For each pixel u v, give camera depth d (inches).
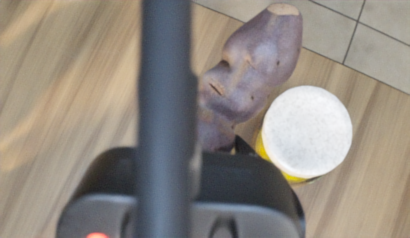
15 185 21.02
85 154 21.35
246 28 9.83
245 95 9.72
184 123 2.08
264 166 4.14
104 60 22.29
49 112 21.75
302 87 17.53
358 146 21.45
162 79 2.08
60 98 21.90
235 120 10.11
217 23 22.69
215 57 22.33
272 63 9.51
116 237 3.53
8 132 21.54
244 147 9.74
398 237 20.55
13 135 21.52
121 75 22.13
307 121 17.30
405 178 21.13
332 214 20.80
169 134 2.04
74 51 22.39
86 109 21.79
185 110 2.10
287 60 9.60
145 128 2.05
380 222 20.71
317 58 22.34
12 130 21.57
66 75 22.13
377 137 21.54
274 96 21.94
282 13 9.61
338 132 17.22
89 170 4.01
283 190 3.88
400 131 21.60
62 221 3.51
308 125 17.27
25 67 22.22
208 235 3.49
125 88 22.00
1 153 21.33
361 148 21.43
